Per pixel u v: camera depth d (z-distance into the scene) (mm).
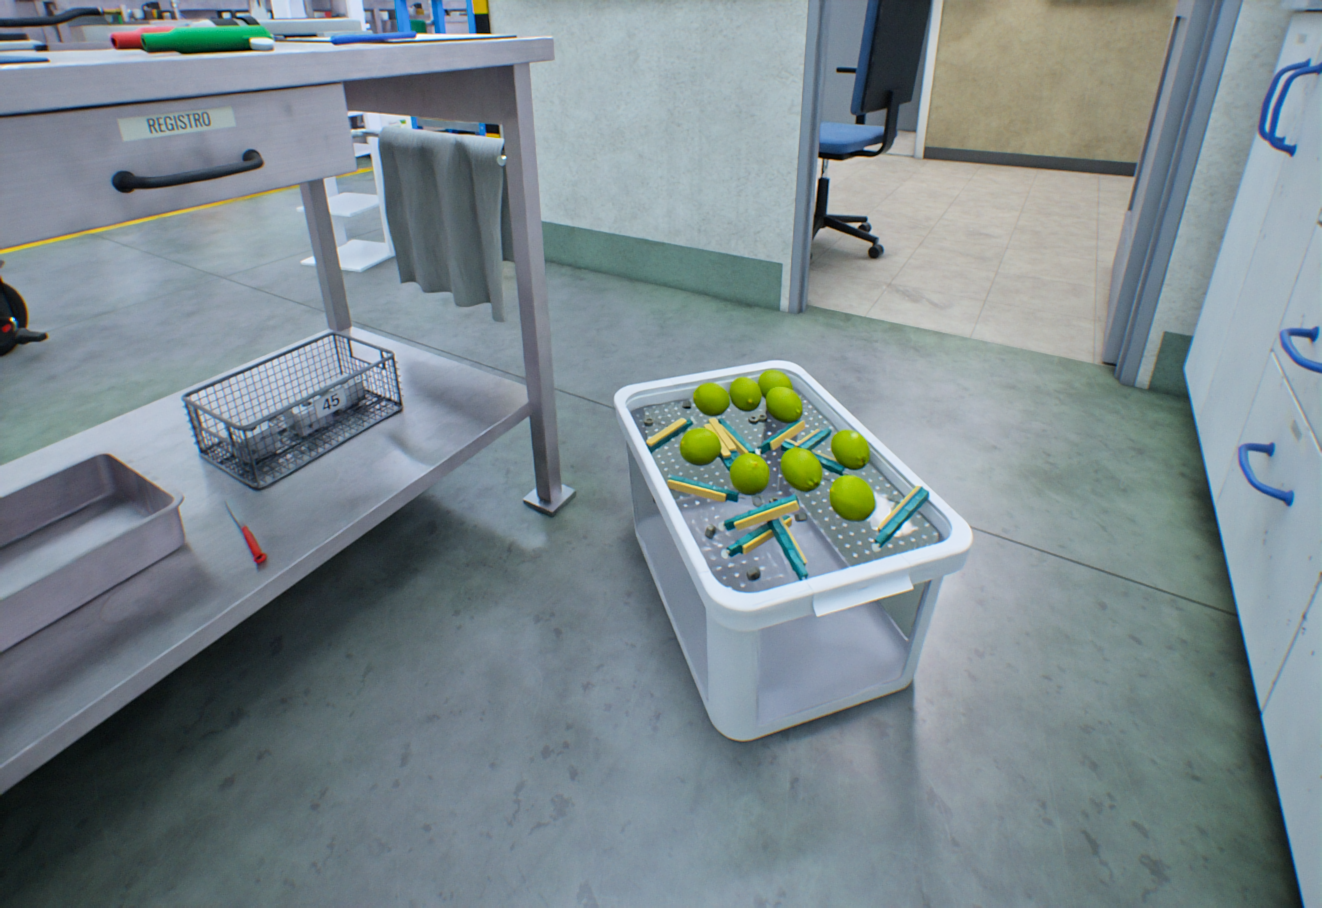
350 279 2652
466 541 1317
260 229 3306
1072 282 2514
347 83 1332
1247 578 994
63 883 802
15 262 2902
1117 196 3642
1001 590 1190
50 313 2383
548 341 1294
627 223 2536
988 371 1908
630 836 841
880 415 1708
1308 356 944
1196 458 1529
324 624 1141
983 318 2233
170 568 932
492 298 1430
